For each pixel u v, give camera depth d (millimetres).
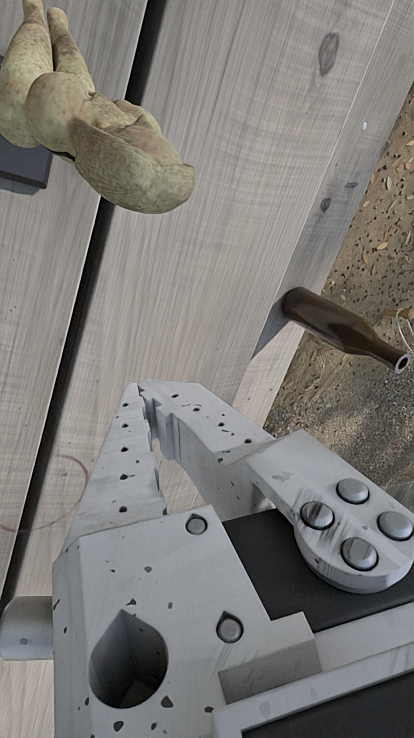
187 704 68
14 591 346
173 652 74
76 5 200
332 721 54
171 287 293
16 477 297
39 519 324
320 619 82
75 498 333
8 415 273
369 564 81
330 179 729
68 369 288
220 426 130
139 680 93
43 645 90
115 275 268
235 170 279
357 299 1660
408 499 2899
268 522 98
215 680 71
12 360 259
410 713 55
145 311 291
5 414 272
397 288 1761
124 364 301
